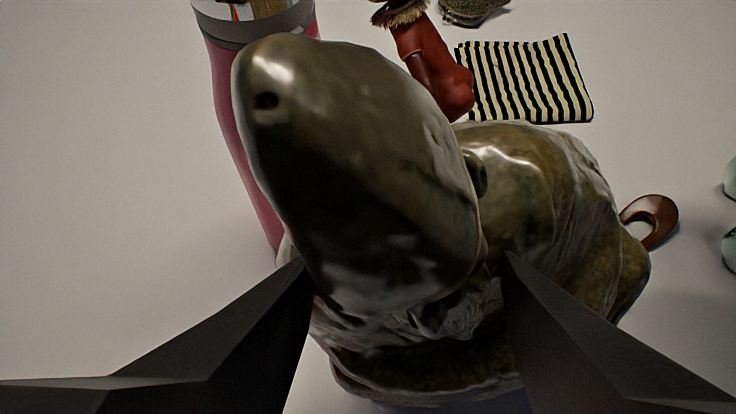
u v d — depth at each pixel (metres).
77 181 0.405
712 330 0.320
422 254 0.072
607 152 0.407
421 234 0.068
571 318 0.088
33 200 0.396
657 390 0.069
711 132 0.416
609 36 0.491
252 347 0.088
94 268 0.359
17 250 0.369
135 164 0.414
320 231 0.066
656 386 0.069
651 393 0.068
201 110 0.448
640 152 0.406
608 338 0.082
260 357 0.092
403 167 0.065
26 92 0.469
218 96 0.232
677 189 0.384
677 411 0.056
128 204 0.391
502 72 0.459
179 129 0.435
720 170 0.393
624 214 0.364
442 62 0.308
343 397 0.303
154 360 0.078
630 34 0.492
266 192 0.062
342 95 0.060
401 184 0.064
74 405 0.051
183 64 0.485
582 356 0.078
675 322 0.324
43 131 0.439
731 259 0.333
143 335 0.329
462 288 0.104
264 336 0.093
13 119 0.449
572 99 0.426
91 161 0.417
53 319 0.337
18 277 0.356
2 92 0.470
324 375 0.311
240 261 0.359
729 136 0.413
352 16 0.522
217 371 0.076
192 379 0.073
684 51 0.475
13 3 0.553
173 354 0.080
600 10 0.515
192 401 0.069
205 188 0.397
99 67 0.486
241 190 0.395
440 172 0.072
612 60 0.471
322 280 0.080
